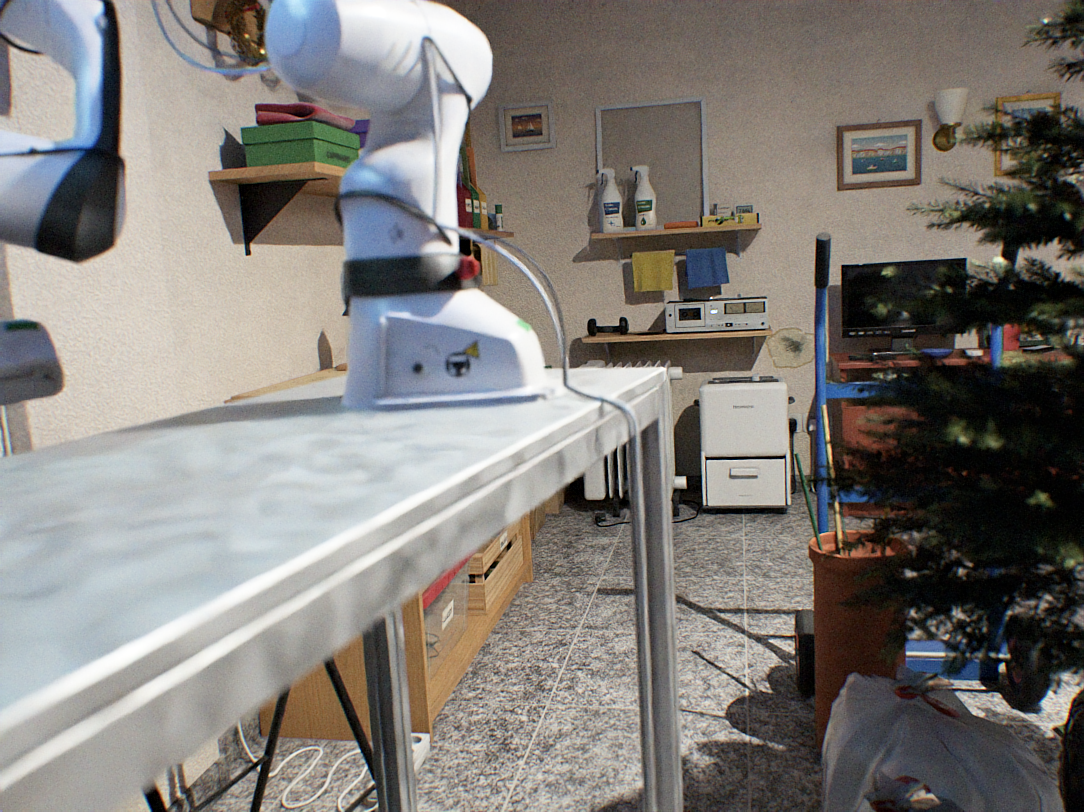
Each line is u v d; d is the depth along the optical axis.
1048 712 2.105
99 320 1.641
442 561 0.571
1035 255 3.827
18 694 0.306
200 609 0.376
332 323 2.688
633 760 2.007
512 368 0.902
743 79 3.945
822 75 3.882
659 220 4.099
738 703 2.233
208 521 0.515
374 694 1.275
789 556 3.280
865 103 3.866
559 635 2.704
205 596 0.391
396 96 0.894
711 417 3.770
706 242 4.074
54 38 0.877
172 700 0.359
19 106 1.470
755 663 2.444
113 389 1.672
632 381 0.997
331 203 2.703
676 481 3.925
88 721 0.325
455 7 3.973
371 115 0.961
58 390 0.940
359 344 0.916
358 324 0.918
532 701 2.305
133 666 0.338
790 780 1.896
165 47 1.932
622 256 4.149
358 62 0.831
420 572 0.545
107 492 0.603
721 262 3.962
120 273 1.700
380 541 0.499
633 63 4.022
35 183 0.797
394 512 0.514
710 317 3.839
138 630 0.357
